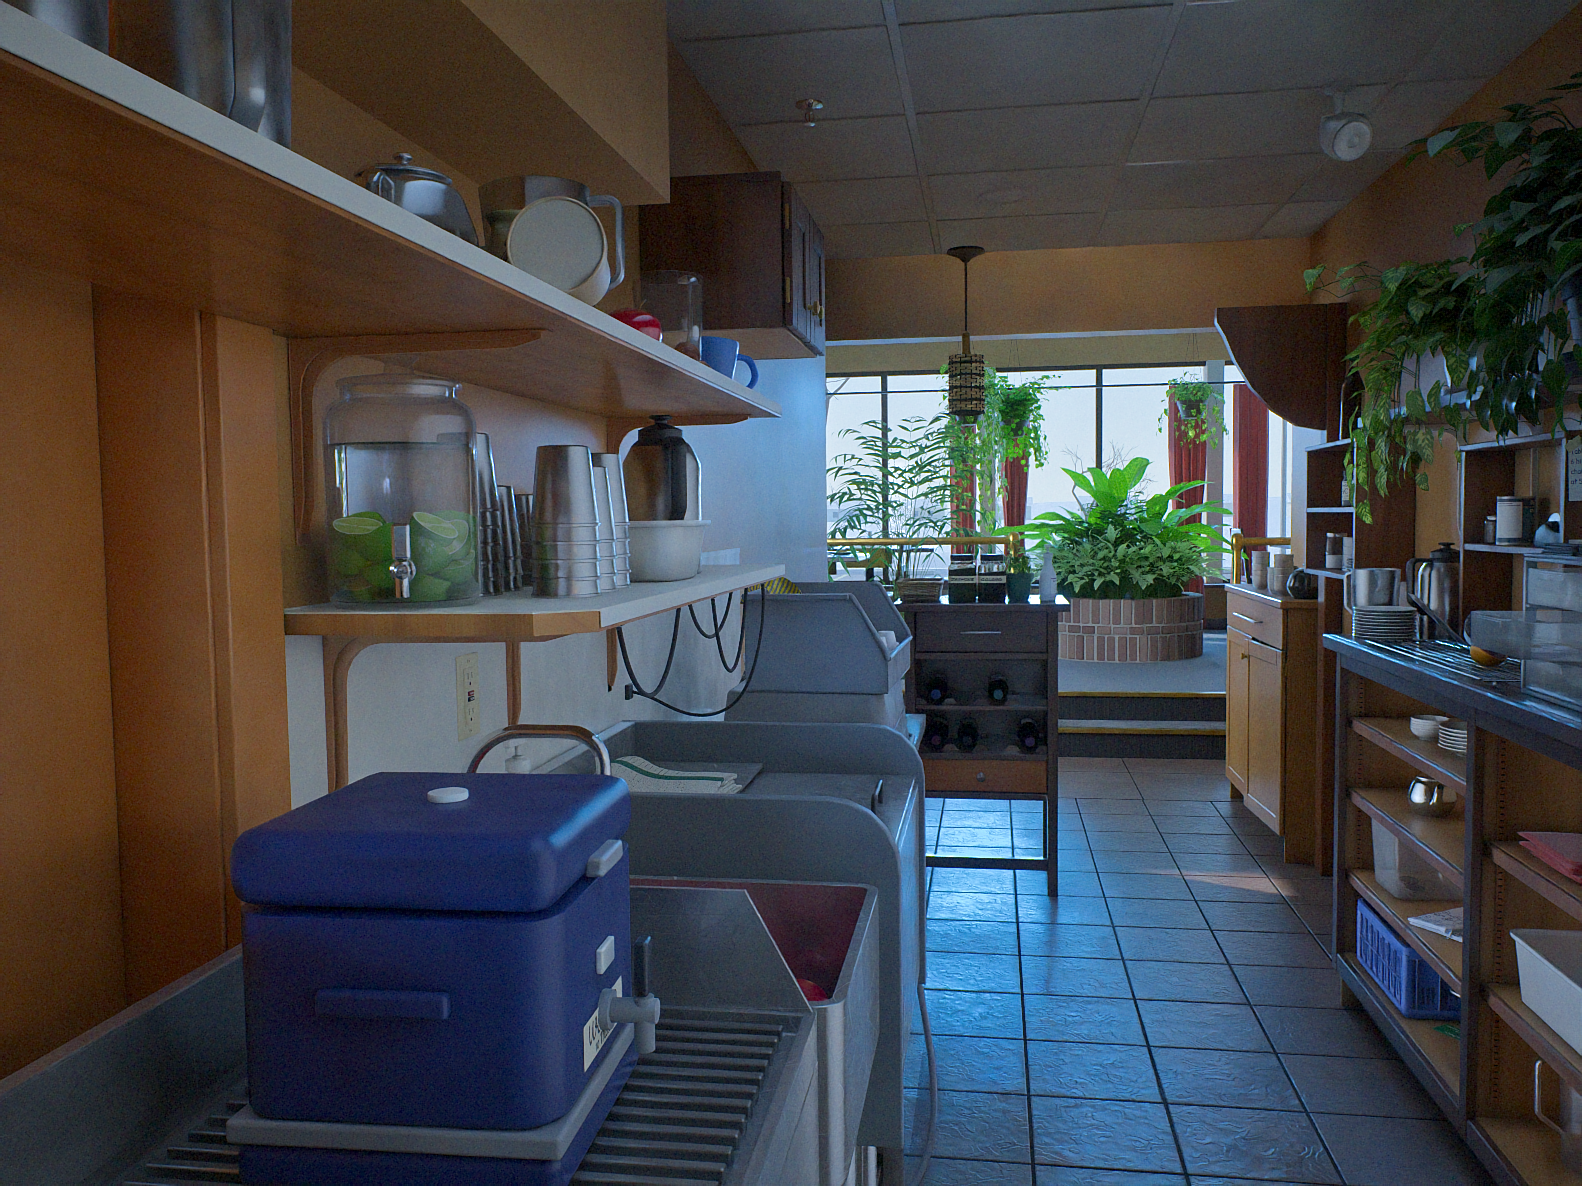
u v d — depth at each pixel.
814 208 4.302
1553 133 2.280
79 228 0.783
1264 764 4.904
